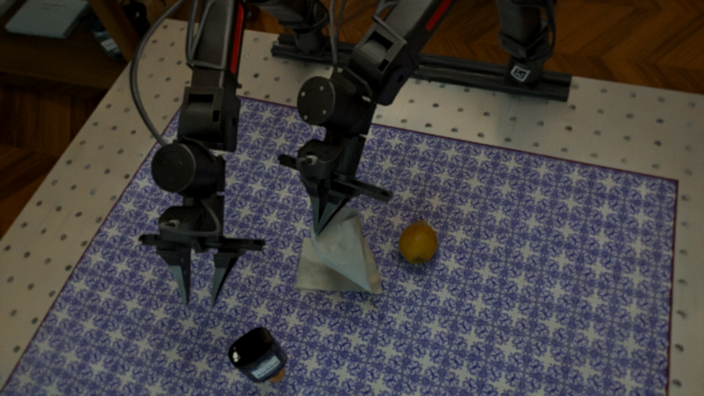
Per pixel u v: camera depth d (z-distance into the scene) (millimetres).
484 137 1034
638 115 1011
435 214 960
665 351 787
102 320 943
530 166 985
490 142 1026
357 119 716
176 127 1161
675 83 1927
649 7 2138
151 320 930
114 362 899
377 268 920
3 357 933
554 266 879
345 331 862
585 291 850
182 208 692
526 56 947
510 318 845
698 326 799
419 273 906
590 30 2118
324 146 696
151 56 1296
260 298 923
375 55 703
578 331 819
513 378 797
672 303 821
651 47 2029
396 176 1014
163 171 680
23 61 2136
